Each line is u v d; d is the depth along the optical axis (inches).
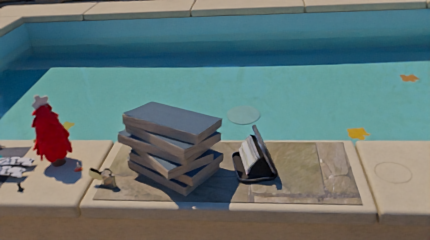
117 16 85.42
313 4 80.54
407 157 34.93
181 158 30.91
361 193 31.27
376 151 35.98
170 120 32.37
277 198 31.22
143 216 32.02
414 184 31.82
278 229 32.89
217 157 33.75
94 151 38.83
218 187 32.82
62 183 34.76
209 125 31.98
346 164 34.40
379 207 30.13
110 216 32.38
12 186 34.84
